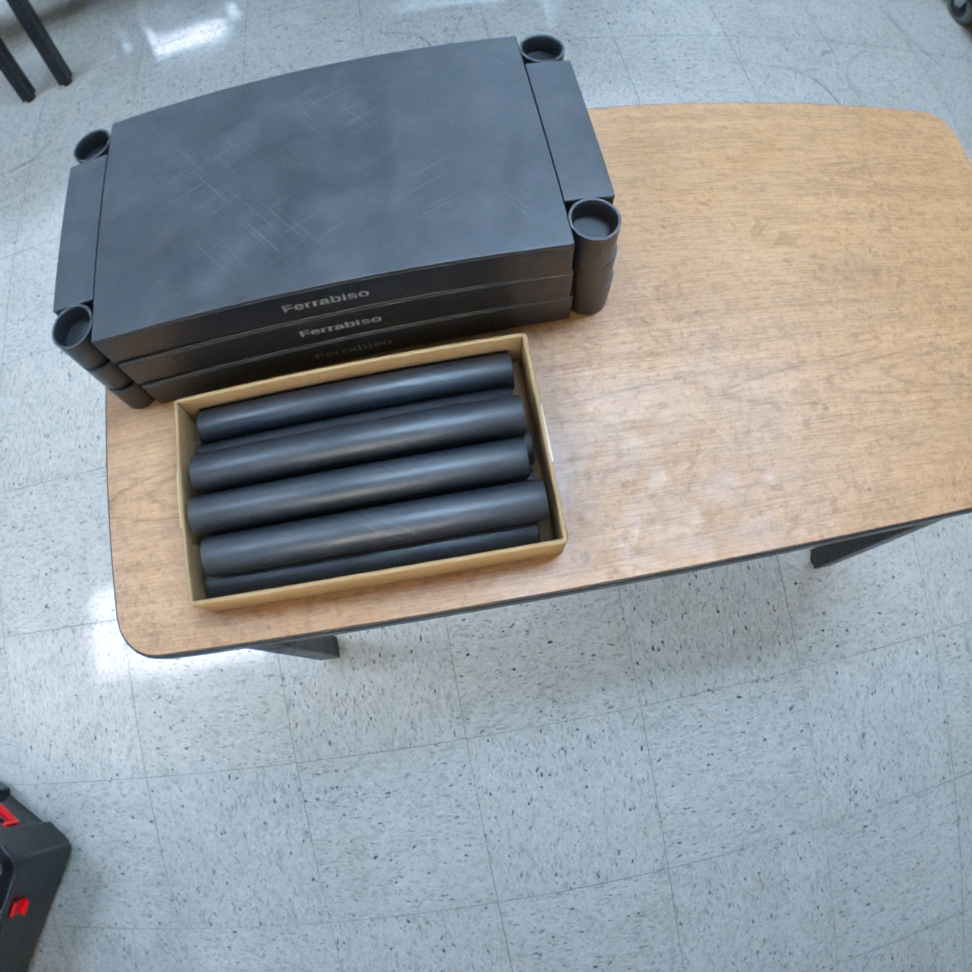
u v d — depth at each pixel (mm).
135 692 1337
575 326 688
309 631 633
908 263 712
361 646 1362
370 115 582
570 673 1357
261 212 562
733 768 1324
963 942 1241
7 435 1436
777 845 1294
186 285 549
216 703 1337
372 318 614
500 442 607
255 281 549
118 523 649
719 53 1651
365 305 594
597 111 741
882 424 675
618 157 728
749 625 1375
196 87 1620
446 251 554
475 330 677
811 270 706
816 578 1393
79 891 1252
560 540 599
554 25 1659
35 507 1405
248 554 584
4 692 1328
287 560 592
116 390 627
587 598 1383
